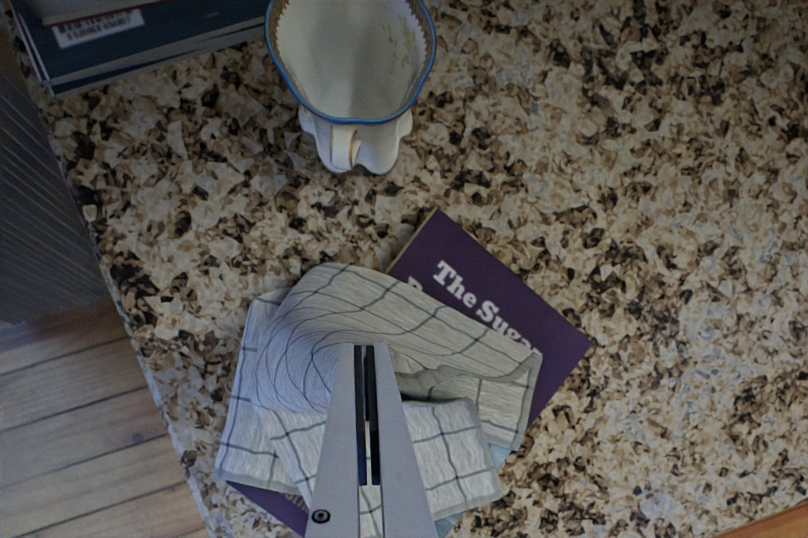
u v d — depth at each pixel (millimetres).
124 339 1170
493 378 266
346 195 345
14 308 1053
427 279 340
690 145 368
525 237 361
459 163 351
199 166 332
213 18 313
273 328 285
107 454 1189
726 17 363
